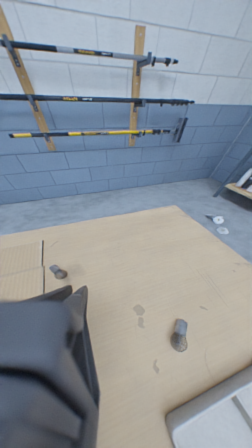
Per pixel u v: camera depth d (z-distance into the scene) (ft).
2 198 5.388
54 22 2.678
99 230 1.240
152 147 5.455
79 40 2.928
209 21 3.229
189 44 3.441
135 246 1.105
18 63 2.898
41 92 3.384
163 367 0.596
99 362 0.605
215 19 3.231
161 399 0.531
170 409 0.513
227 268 0.966
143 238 1.173
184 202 5.944
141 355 0.623
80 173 5.476
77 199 6.008
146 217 1.394
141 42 3.153
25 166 4.675
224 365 0.603
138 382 0.562
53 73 3.194
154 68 3.615
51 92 3.433
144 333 0.684
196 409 0.476
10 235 1.178
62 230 1.234
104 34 2.957
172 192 6.618
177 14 3.017
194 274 0.928
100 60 3.238
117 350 0.635
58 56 3.019
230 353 0.633
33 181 5.186
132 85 3.729
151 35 3.153
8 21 2.538
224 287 0.864
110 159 5.355
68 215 5.134
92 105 3.866
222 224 4.864
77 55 3.081
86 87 3.539
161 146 5.538
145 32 3.093
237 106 5.088
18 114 3.585
